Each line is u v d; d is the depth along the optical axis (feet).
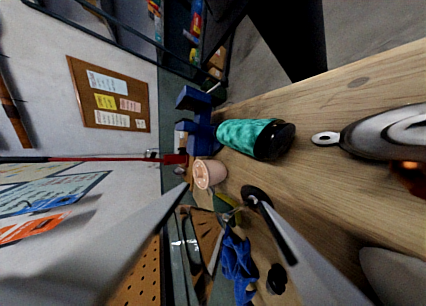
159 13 3.259
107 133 3.719
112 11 2.832
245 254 0.626
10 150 2.707
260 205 0.196
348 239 0.312
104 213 1.301
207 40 0.895
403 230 0.241
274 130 0.306
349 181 0.308
